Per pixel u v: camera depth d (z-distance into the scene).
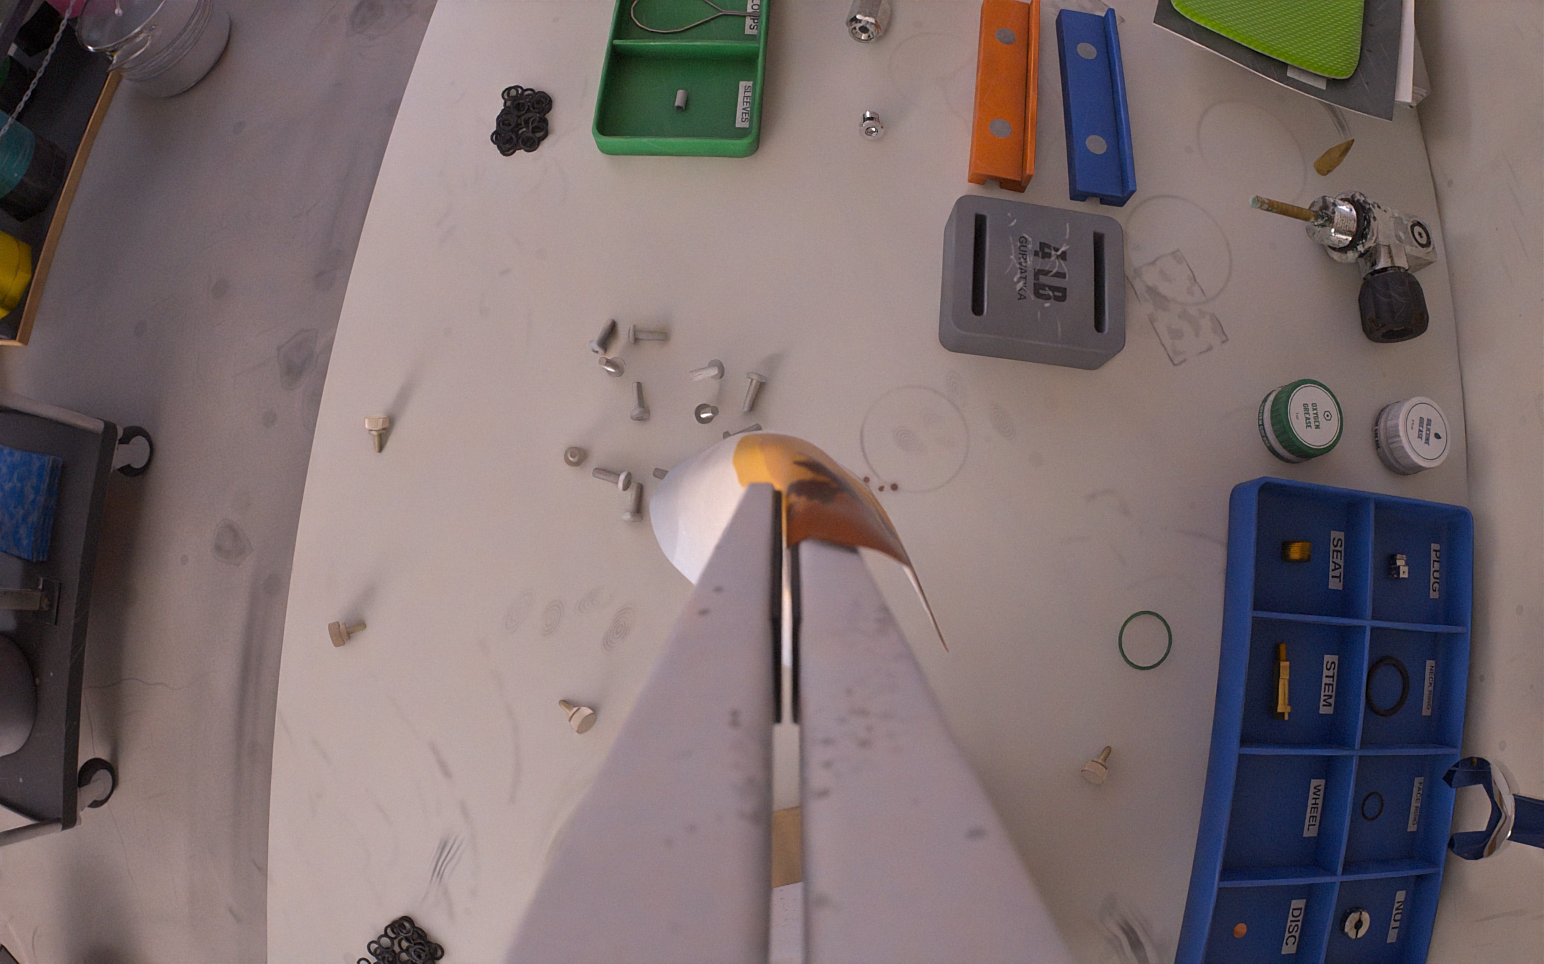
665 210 0.391
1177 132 0.402
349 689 0.351
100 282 1.366
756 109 0.381
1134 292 0.385
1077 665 0.355
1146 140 0.400
